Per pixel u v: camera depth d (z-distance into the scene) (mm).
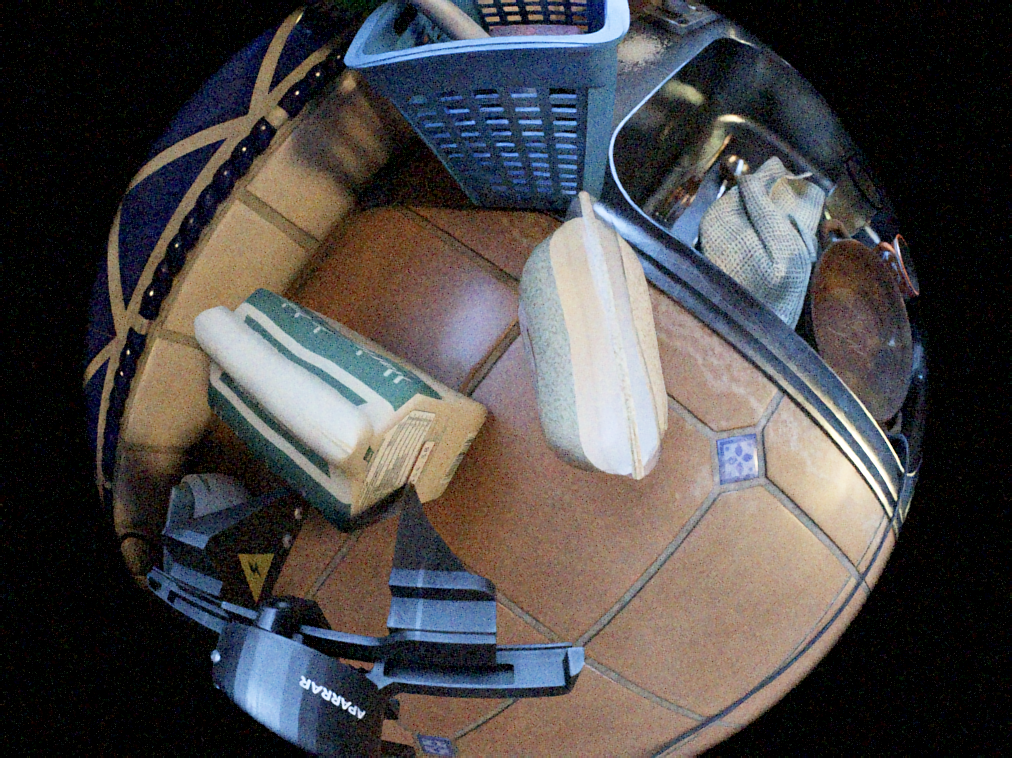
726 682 213
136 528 259
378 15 137
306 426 131
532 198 260
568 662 98
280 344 161
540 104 160
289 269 304
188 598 101
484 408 255
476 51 122
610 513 252
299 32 148
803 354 237
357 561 276
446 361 284
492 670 105
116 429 198
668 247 265
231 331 146
